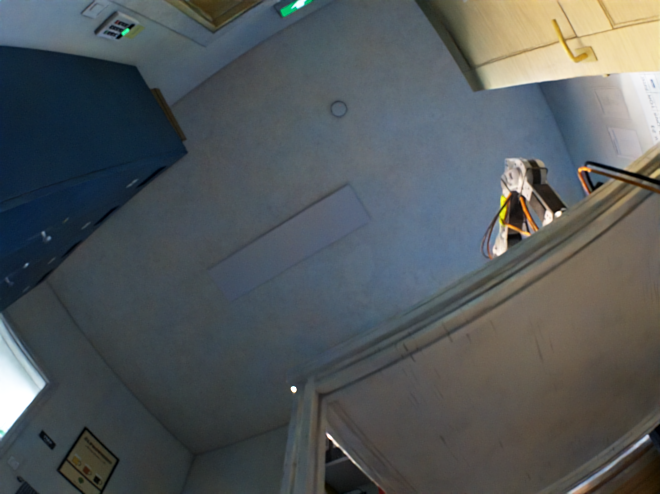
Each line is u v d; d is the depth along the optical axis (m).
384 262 2.763
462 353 0.567
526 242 0.532
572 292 0.534
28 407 2.034
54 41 0.825
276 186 2.616
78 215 1.099
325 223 2.655
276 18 2.008
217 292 2.863
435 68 2.343
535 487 0.698
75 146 0.836
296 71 2.378
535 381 0.588
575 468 0.685
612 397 0.611
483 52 1.326
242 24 1.805
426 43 2.291
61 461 2.007
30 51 0.737
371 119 2.467
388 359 0.528
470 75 1.603
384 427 0.616
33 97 0.714
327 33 2.292
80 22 0.845
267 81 2.400
